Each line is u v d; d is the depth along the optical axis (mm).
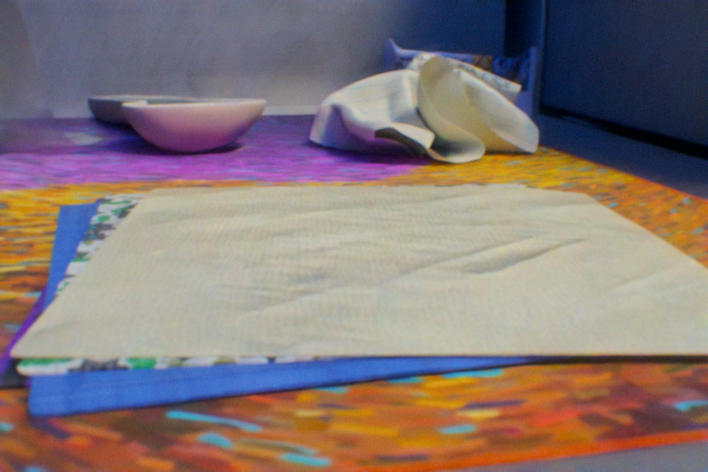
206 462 177
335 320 245
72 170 476
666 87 608
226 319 244
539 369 225
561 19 753
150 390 204
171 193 404
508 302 262
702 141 572
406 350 224
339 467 176
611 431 192
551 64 775
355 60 800
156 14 749
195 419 195
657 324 245
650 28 624
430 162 516
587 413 201
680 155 559
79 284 272
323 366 218
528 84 634
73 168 482
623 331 240
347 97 552
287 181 455
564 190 444
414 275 286
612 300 265
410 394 209
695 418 199
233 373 213
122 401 199
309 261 300
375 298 263
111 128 633
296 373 214
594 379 219
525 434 190
